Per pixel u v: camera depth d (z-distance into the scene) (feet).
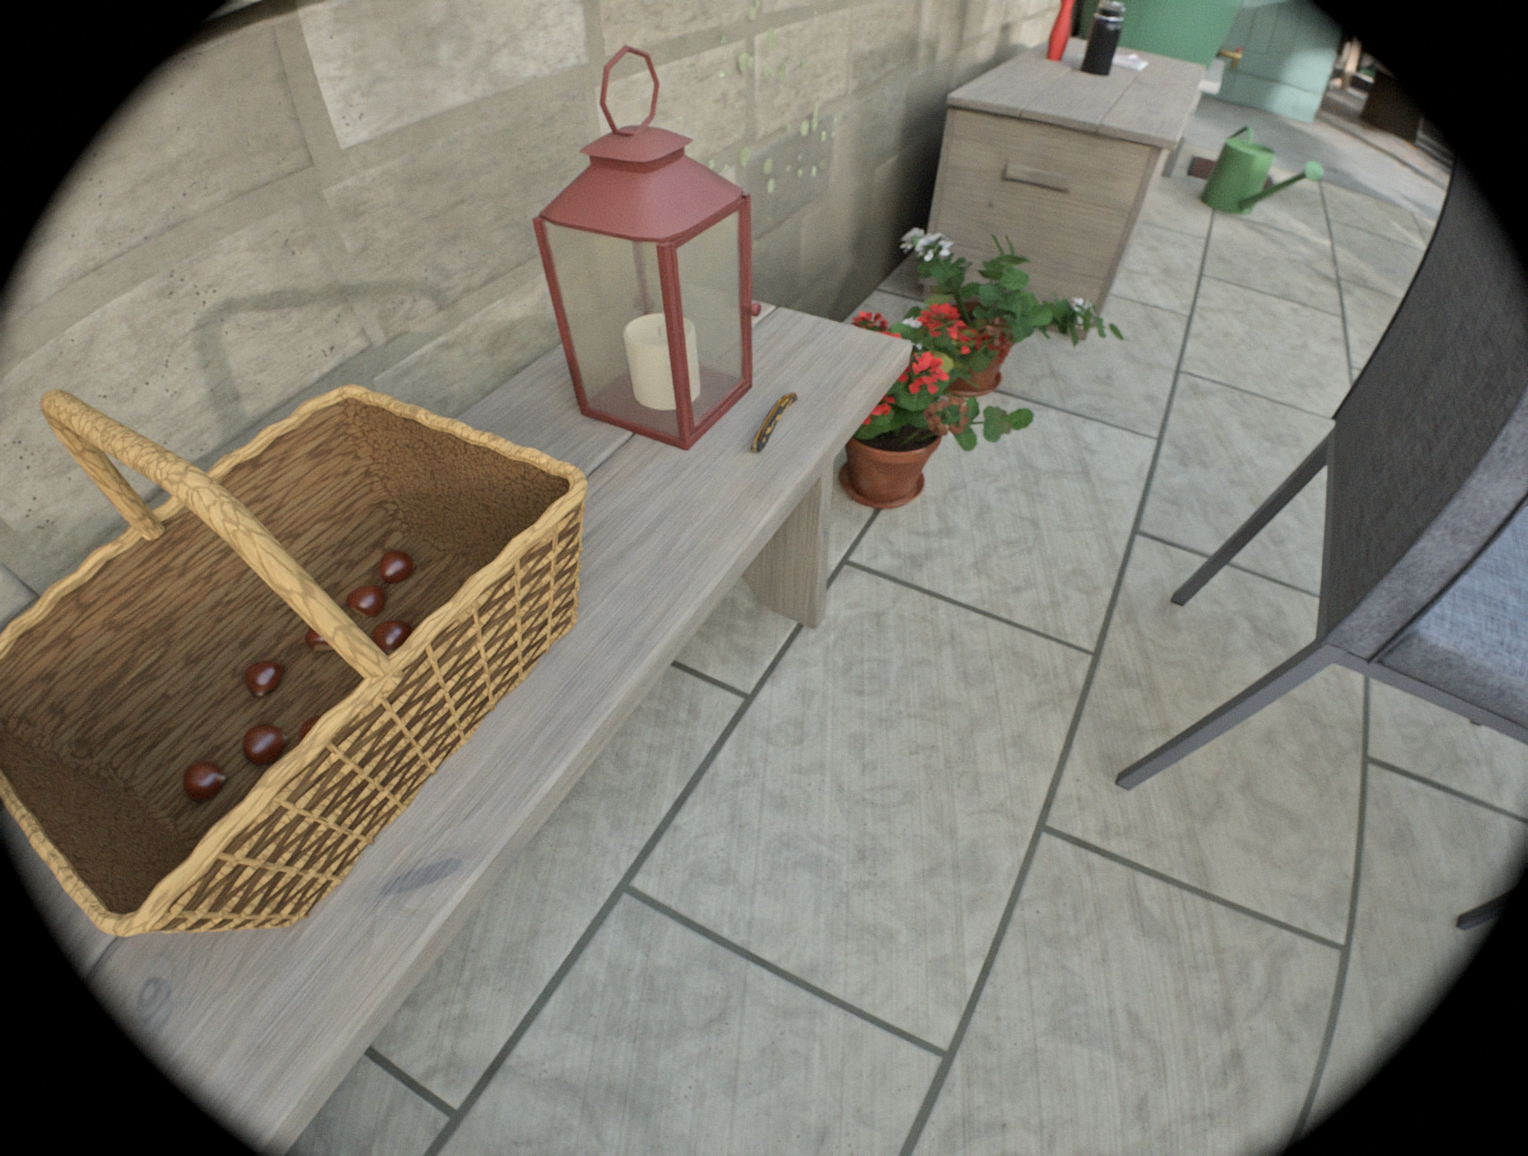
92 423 0.918
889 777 3.032
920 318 3.312
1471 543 1.474
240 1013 1.165
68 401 0.959
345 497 1.780
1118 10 4.695
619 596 1.856
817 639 3.514
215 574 1.535
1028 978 2.490
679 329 1.910
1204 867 2.748
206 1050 1.106
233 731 1.543
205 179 1.418
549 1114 2.175
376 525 1.886
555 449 2.253
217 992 1.186
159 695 1.481
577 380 2.243
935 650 3.474
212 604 1.546
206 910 0.972
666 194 1.709
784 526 3.020
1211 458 4.482
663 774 3.036
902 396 3.348
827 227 4.540
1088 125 4.161
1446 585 1.584
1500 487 1.347
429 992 2.424
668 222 1.702
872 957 2.548
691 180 1.770
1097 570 3.825
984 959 2.541
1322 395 5.026
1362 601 1.739
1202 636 3.533
